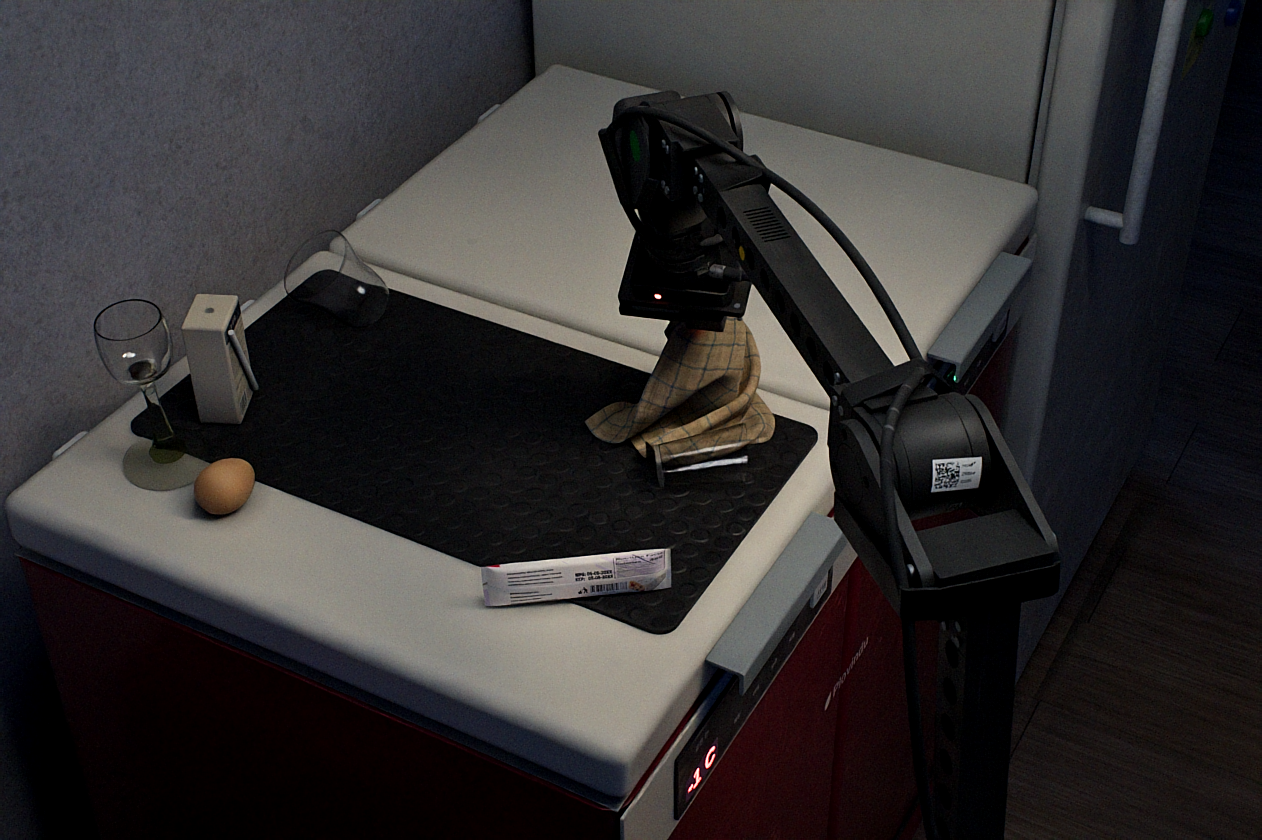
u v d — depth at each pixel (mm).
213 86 1801
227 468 1532
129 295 1784
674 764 1441
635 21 2168
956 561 996
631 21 2171
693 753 1462
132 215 1753
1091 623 2780
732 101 1347
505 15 2247
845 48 2048
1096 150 2009
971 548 1006
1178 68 2278
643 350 1747
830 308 1162
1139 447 2988
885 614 1929
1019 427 2225
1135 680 2689
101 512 1552
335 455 1602
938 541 1013
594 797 1389
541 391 1672
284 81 1898
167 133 1762
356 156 2053
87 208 1697
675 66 2176
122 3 1658
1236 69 4146
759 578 1497
